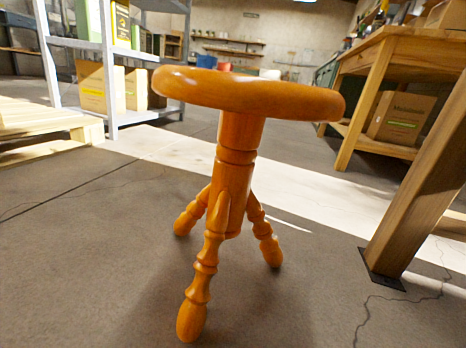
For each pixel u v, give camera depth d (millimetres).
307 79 6630
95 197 747
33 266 477
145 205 747
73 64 4389
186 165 1122
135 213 699
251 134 357
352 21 5667
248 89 223
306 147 1869
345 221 841
